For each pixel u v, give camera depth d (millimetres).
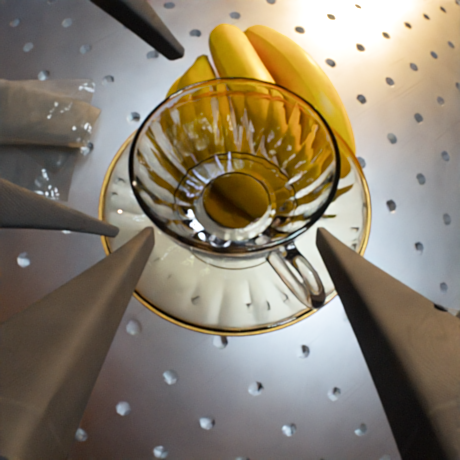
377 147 326
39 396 57
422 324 79
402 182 323
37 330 77
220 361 277
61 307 88
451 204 327
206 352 277
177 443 261
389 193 319
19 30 305
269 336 285
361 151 323
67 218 102
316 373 284
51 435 55
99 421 257
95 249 280
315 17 346
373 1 365
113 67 309
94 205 286
